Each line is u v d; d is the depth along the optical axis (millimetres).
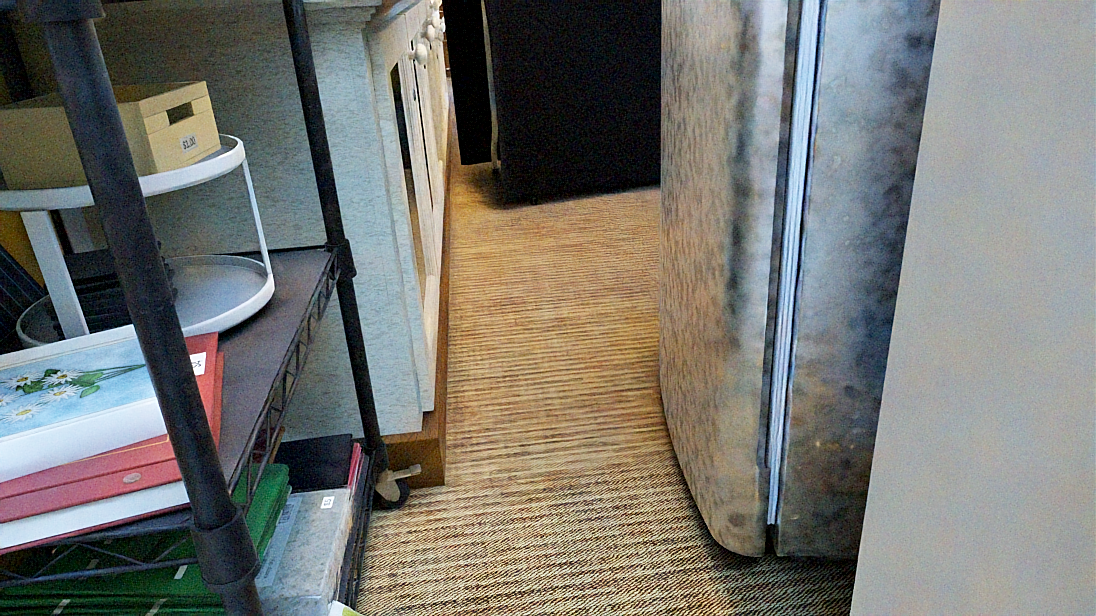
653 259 2155
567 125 2598
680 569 1049
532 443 1347
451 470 1286
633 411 1427
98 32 921
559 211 2628
